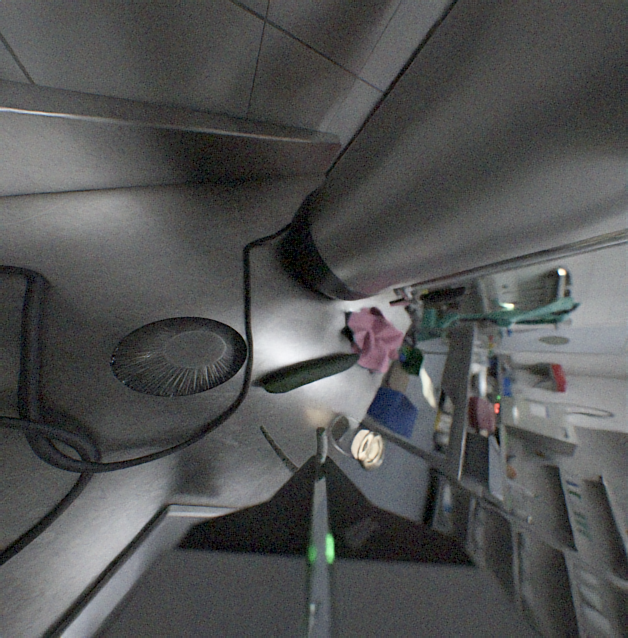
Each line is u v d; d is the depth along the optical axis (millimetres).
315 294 290
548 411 2314
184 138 143
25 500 110
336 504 55
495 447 960
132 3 90
